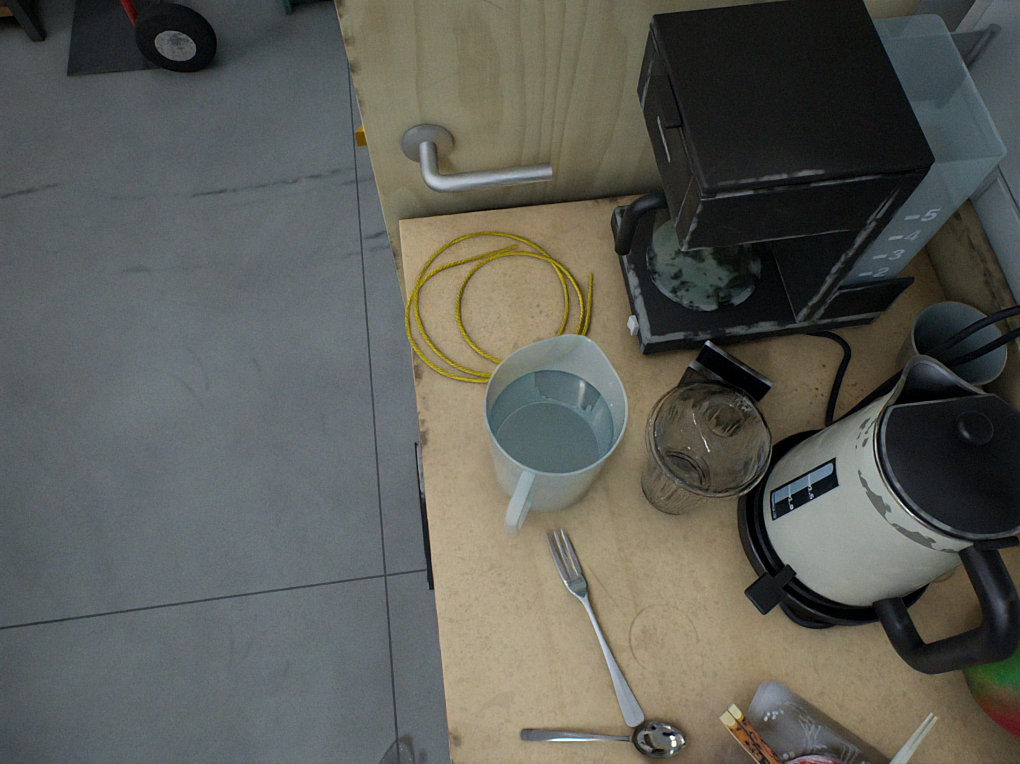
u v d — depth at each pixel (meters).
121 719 1.476
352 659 1.526
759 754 0.624
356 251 1.900
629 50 0.714
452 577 0.715
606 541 0.730
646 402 0.787
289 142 2.029
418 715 1.487
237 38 2.171
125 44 2.147
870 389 0.797
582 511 0.741
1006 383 0.762
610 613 0.704
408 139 0.773
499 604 0.706
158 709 1.484
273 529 1.625
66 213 1.930
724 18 0.606
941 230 0.833
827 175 0.549
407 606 1.567
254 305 1.836
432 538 0.729
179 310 1.827
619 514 0.741
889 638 0.640
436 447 0.764
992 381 0.782
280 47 2.160
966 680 0.657
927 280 0.850
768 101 0.573
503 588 0.711
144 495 1.649
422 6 0.638
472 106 0.753
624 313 0.827
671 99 0.576
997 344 0.626
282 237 1.912
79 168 1.985
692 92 0.576
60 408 1.725
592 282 0.837
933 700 0.679
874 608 0.659
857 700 0.678
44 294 1.838
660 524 0.737
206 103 2.077
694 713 0.672
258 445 1.698
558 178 0.876
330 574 1.590
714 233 0.598
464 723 0.666
